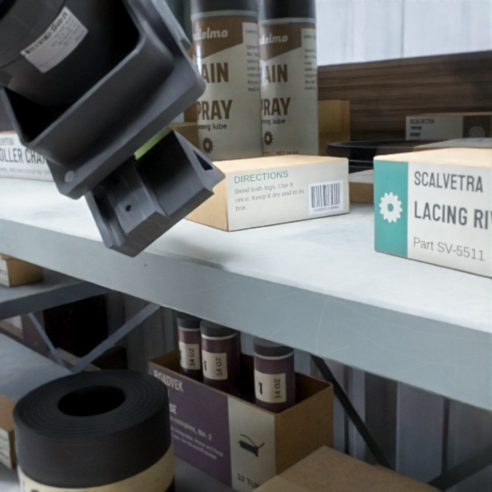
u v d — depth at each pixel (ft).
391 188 0.941
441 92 2.602
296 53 2.204
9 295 3.219
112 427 2.531
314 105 2.285
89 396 2.924
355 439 4.184
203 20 1.961
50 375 5.332
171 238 1.165
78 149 0.796
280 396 2.808
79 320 6.345
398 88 2.742
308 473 2.325
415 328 0.724
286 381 2.806
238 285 0.934
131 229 0.806
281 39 2.195
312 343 0.847
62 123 0.750
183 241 1.135
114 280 1.189
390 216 0.952
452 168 0.842
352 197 1.475
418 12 3.315
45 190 1.959
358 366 0.796
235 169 1.200
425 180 0.884
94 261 1.231
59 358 5.558
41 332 5.732
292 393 2.847
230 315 0.961
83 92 0.786
